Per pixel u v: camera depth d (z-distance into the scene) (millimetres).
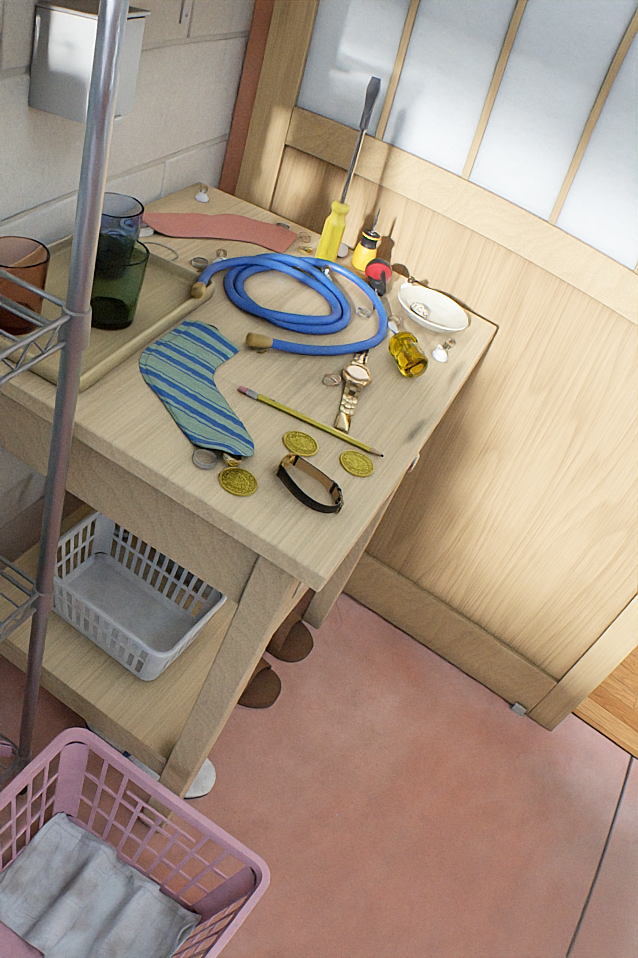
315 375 897
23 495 1413
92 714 1191
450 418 1262
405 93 1002
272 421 829
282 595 766
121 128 1027
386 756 1377
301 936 1139
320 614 1540
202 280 950
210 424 808
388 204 1129
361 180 1136
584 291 967
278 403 840
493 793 1325
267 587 774
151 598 1312
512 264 1038
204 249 1084
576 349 1032
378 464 799
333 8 989
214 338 913
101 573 1339
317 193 1203
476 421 1228
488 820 1286
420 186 1065
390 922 1154
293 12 1024
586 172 878
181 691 1199
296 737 1397
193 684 1209
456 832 1270
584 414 1076
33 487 1427
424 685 1491
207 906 1095
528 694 1415
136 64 819
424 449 1331
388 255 1180
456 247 1090
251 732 1400
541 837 1258
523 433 1174
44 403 819
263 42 1122
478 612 1424
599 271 934
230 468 769
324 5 995
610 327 972
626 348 969
